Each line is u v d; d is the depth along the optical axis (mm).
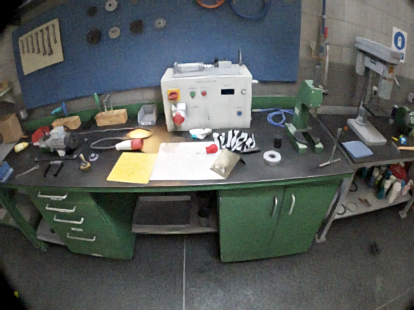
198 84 1171
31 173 1029
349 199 1715
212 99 1227
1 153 1262
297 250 1477
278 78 1446
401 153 1187
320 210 1207
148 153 1162
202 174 1022
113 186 966
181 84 1164
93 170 1058
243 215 1170
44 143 1126
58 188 967
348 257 1480
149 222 1661
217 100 1233
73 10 1018
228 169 1007
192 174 1023
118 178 1003
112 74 1349
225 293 1359
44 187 961
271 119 1406
